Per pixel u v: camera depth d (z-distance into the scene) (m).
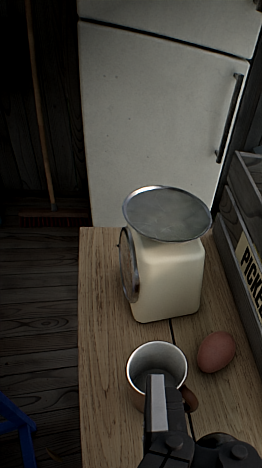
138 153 1.093
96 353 0.452
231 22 0.841
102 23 0.757
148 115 0.993
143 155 1.106
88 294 0.507
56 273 1.403
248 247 0.522
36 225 1.528
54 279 1.381
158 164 1.159
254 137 1.841
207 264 0.647
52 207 1.491
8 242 1.407
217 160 1.172
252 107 1.675
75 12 1.068
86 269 0.536
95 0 0.691
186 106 1.011
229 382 0.500
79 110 1.382
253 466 0.079
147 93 0.933
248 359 0.540
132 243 0.428
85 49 0.774
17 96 1.229
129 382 0.355
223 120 1.099
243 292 0.558
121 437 0.395
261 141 1.881
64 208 1.553
